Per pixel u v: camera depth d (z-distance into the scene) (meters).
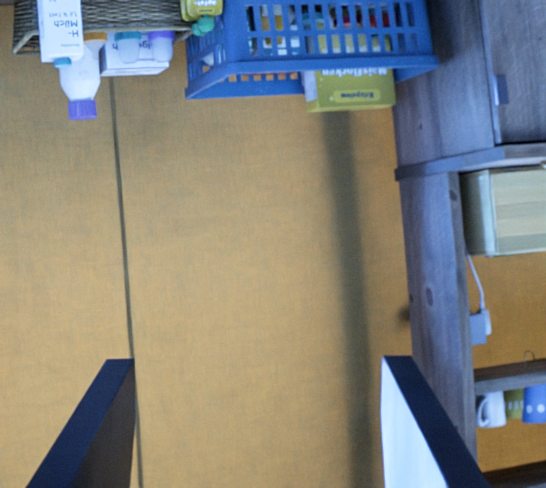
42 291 2.648
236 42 2.330
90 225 2.684
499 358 2.800
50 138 2.694
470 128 2.400
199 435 2.655
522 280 2.836
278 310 2.729
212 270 2.708
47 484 0.122
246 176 2.749
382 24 2.382
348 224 2.779
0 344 2.607
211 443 2.658
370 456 2.726
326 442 2.706
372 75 2.554
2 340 2.609
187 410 2.656
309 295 2.741
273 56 2.337
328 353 2.733
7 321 2.622
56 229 2.678
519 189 2.467
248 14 2.529
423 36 2.392
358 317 2.758
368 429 2.732
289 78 2.685
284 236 2.748
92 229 2.683
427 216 2.610
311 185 2.771
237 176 2.745
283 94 2.680
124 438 0.171
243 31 2.335
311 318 2.735
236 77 2.666
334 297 2.753
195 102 2.748
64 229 2.679
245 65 2.317
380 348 2.758
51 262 2.662
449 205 2.507
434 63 2.380
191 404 2.658
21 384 2.609
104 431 0.149
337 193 2.782
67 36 2.237
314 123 2.791
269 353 2.713
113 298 2.679
